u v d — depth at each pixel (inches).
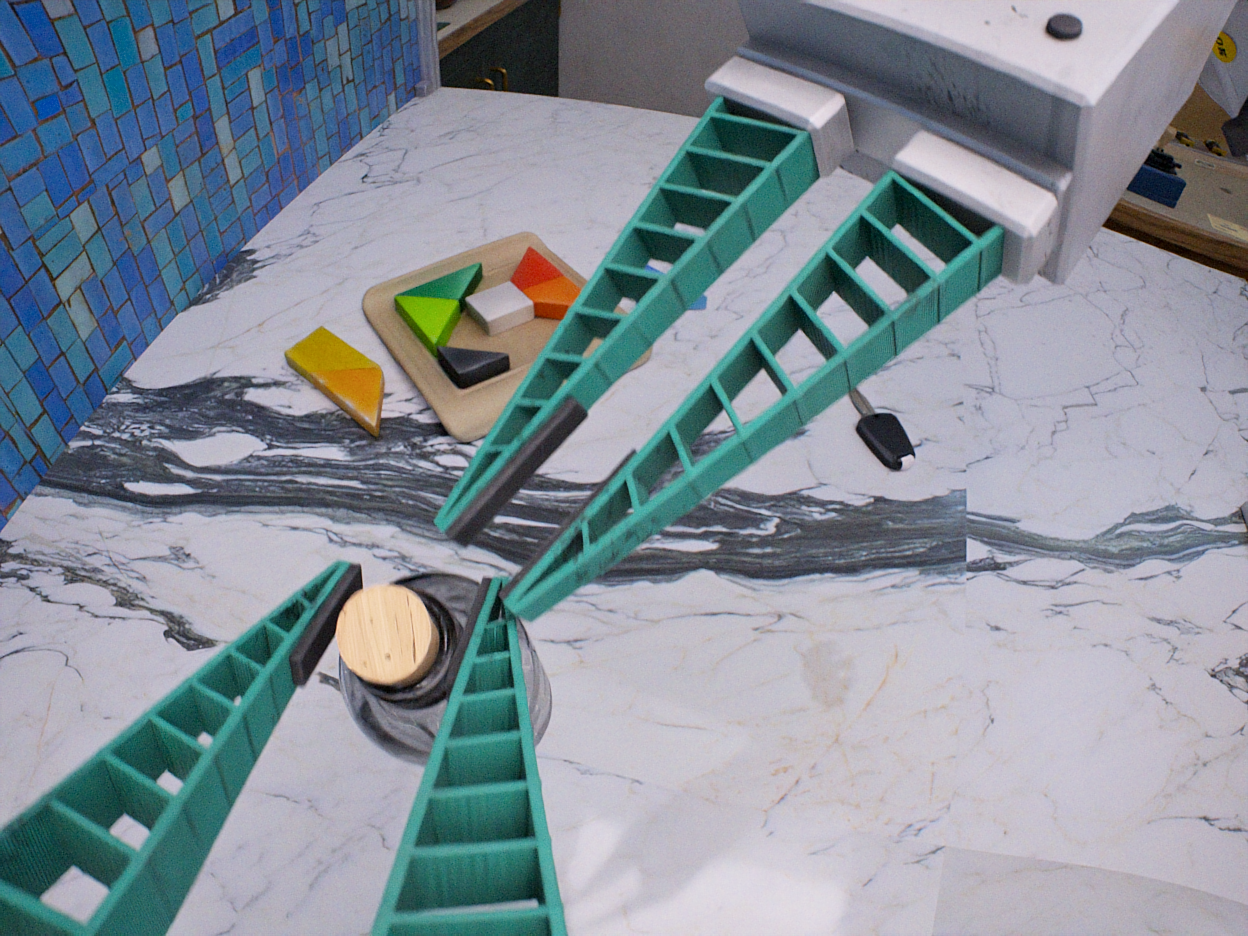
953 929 12.66
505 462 5.12
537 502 19.64
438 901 3.03
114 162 19.08
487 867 3.01
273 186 27.84
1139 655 16.75
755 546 18.95
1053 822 14.04
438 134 33.28
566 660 16.80
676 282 5.22
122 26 17.40
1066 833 13.84
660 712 16.05
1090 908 12.69
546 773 15.06
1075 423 22.31
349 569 5.35
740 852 14.01
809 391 4.52
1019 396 22.98
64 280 18.57
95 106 17.54
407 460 20.40
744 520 19.47
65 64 16.10
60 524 18.34
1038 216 4.22
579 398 5.26
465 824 3.38
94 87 17.26
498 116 34.60
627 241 5.49
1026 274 4.59
